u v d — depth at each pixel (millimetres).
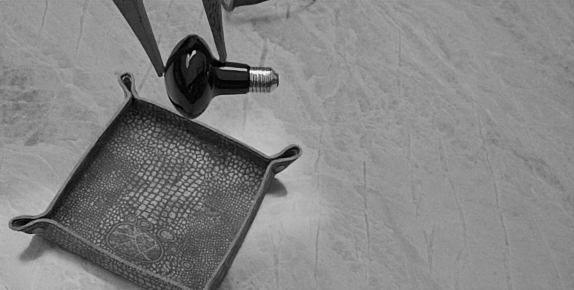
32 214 792
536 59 1071
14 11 940
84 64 915
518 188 934
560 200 936
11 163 821
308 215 855
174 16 986
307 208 860
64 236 753
